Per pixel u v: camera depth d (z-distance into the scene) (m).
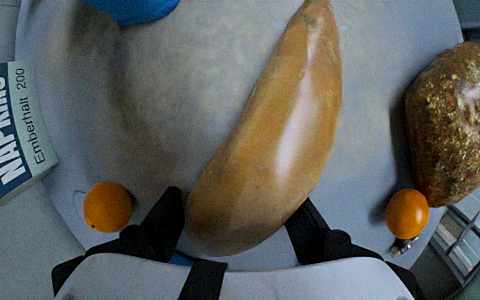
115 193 0.111
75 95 0.105
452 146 0.051
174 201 0.089
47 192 0.167
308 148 0.063
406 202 0.095
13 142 0.064
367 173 0.119
